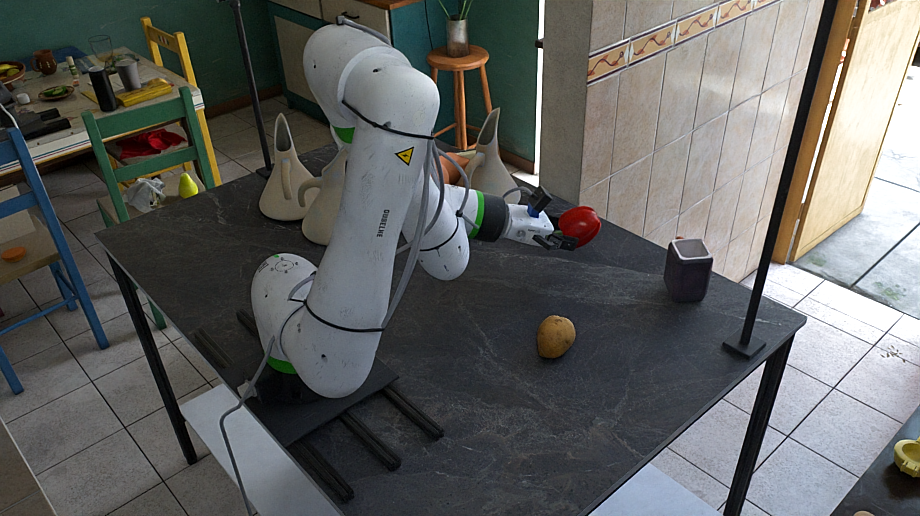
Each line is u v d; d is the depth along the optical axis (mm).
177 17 4289
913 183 3656
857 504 1182
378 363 1417
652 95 2018
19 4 3734
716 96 2265
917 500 1183
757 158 2666
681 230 2493
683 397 1347
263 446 2159
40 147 2718
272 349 1288
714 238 2705
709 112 2277
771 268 3137
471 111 4071
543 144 2006
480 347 1481
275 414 1320
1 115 2661
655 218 2330
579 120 1871
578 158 1929
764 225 2988
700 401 1337
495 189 1860
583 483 1202
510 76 3723
